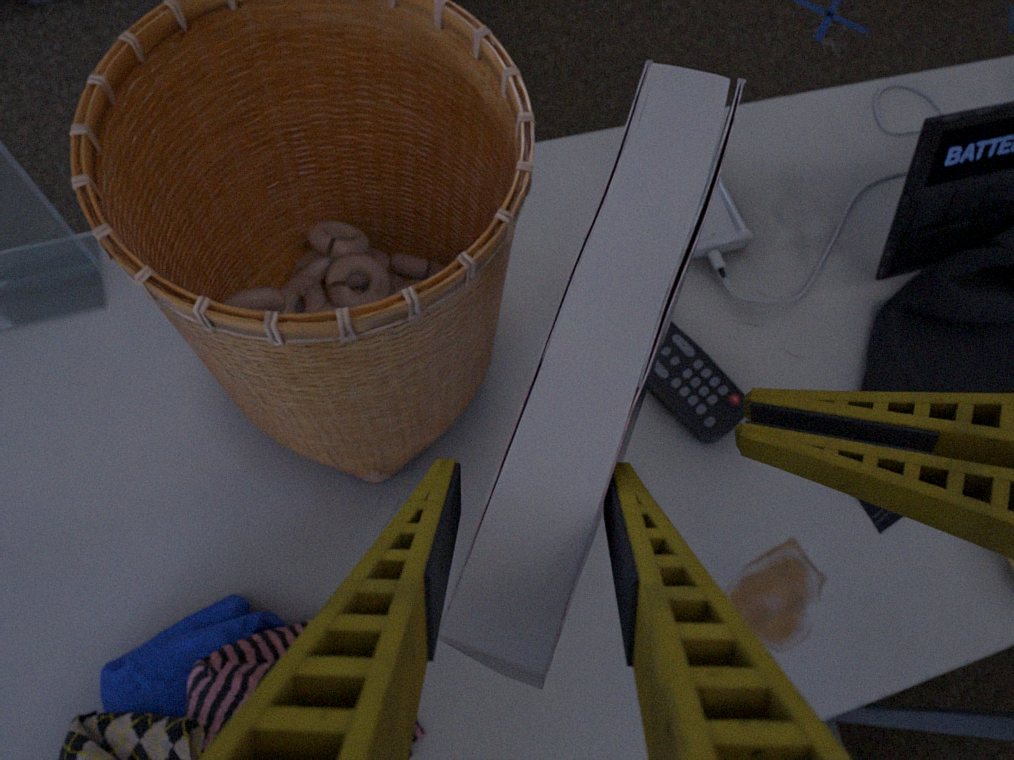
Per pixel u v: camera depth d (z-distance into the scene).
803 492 0.696
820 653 0.643
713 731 0.076
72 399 0.668
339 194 0.662
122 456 0.653
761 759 0.074
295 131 0.576
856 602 0.662
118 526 0.631
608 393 0.142
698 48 2.131
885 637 0.652
